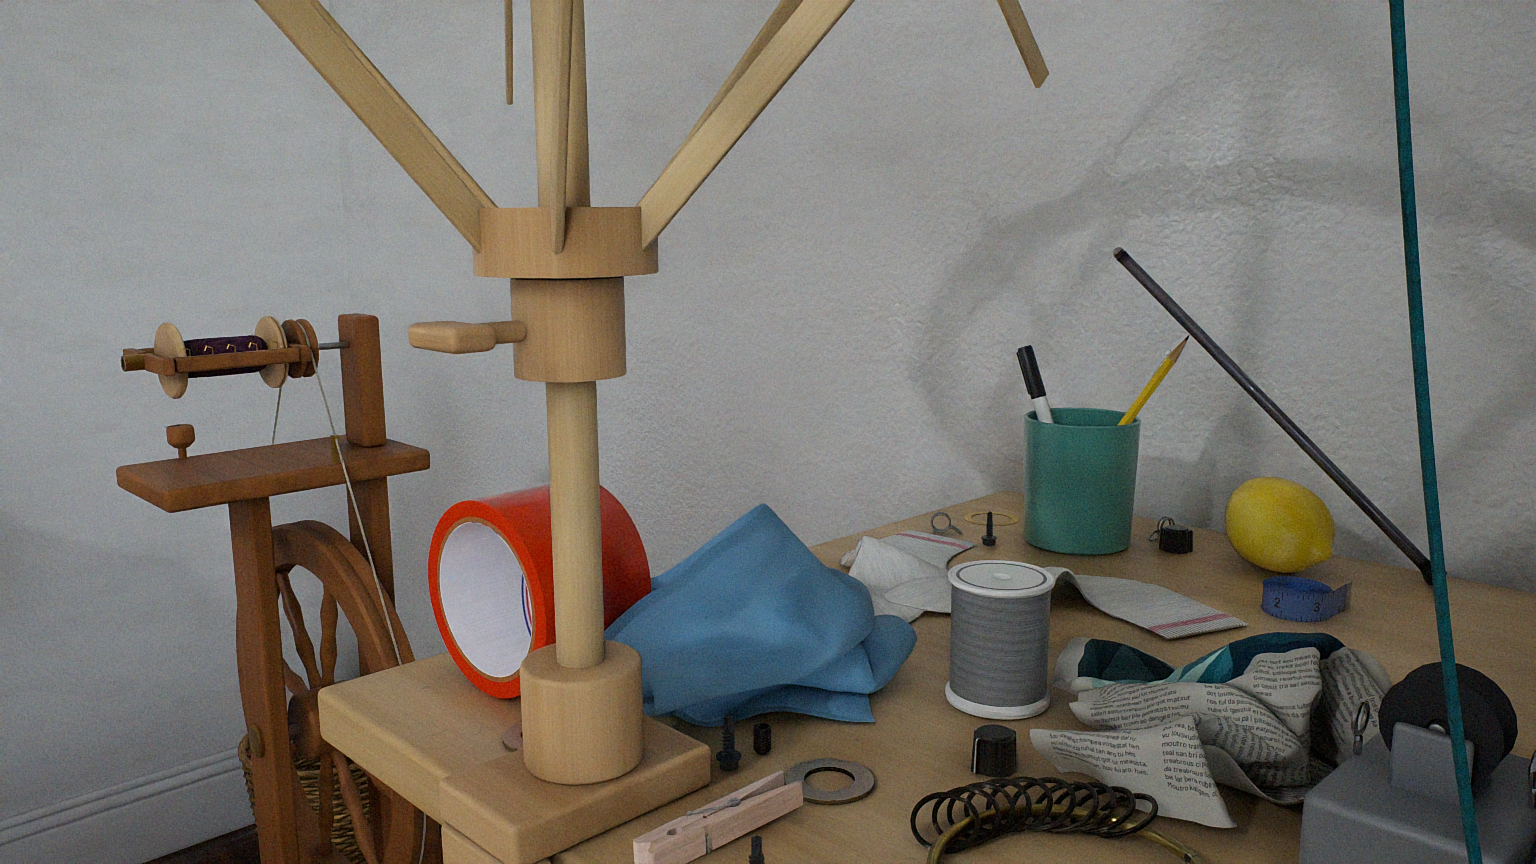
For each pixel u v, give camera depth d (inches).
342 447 48.57
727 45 47.72
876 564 29.35
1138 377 36.56
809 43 15.34
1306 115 31.97
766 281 47.88
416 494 72.47
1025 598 21.13
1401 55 9.98
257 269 71.34
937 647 25.10
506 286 62.00
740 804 17.58
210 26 67.77
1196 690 19.07
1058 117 37.38
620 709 17.72
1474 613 26.99
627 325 54.93
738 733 21.02
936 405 42.42
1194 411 35.39
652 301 53.36
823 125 44.56
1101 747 18.26
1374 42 30.52
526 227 15.78
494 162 61.28
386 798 51.14
